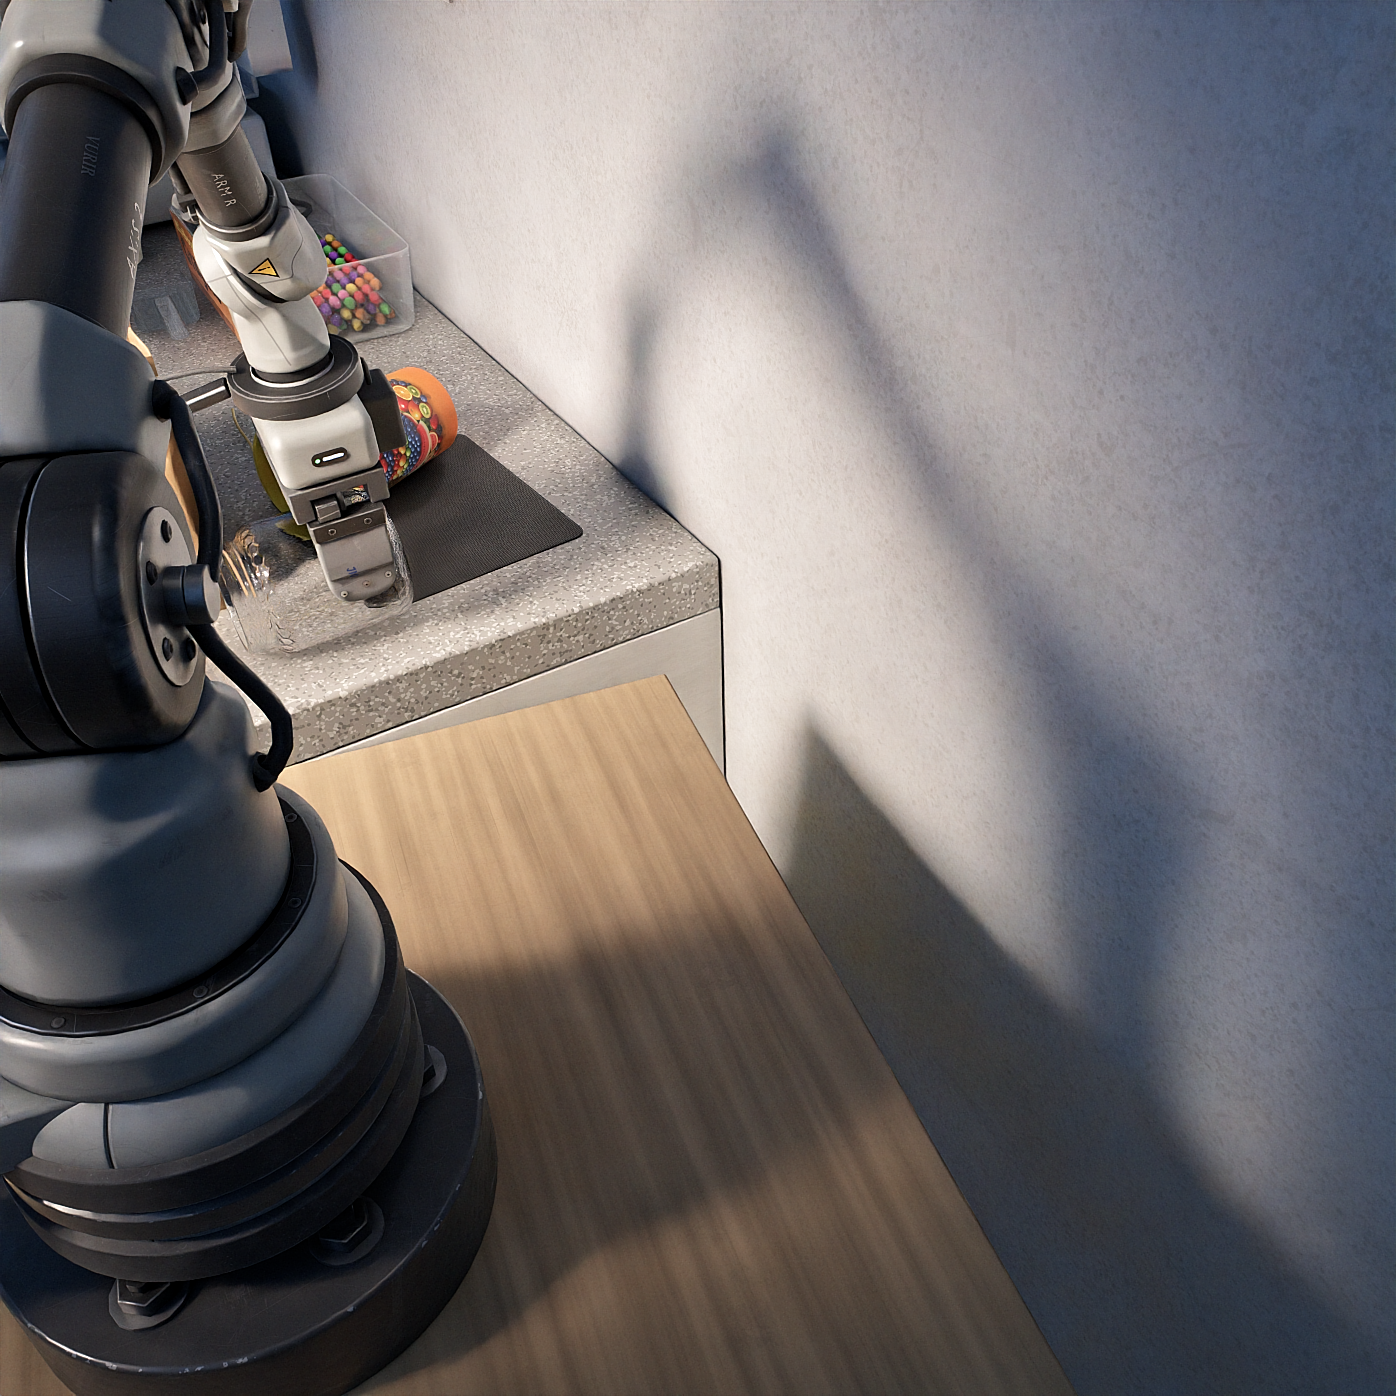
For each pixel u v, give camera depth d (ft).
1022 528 2.000
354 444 2.337
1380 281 1.372
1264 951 1.864
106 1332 1.433
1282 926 1.817
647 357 2.888
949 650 2.279
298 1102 1.339
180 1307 1.449
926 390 2.085
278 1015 1.308
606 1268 1.629
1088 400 1.790
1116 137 1.598
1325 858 1.708
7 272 1.219
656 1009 1.925
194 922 1.232
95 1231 1.349
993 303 1.885
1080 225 1.695
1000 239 1.828
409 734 2.722
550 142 2.934
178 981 1.254
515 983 1.968
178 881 1.199
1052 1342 2.845
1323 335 1.450
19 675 1.040
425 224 3.822
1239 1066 1.997
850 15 1.935
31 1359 1.563
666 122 2.481
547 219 3.088
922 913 2.684
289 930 1.318
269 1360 1.419
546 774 2.314
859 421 2.274
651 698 2.466
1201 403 1.626
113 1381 1.426
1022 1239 2.800
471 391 3.544
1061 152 1.681
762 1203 1.689
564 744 2.374
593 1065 1.854
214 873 1.229
